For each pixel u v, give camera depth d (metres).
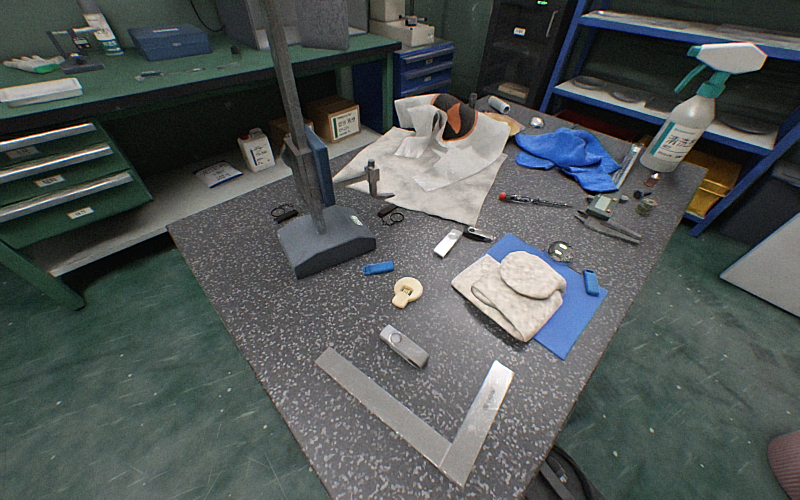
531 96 2.125
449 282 0.449
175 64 1.298
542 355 0.374
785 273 1.386
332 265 0.461
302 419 0.316
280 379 0.344
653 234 0.540
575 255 0.476
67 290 1.272
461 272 0.451
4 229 1.038
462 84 2.924
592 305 0.425
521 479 0.286
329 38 1.510
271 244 0.493
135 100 1.068
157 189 1.648
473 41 2.643
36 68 1.146
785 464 0.966
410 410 0.325
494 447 0.304
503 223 0.549
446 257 0.485
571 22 1.746
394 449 0.300
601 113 2.214
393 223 0.532
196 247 0.483
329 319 0.400
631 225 0.556
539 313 0.386
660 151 0.671
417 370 0.356
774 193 1.589
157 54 1.312
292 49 1.529
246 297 0.420
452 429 0.314
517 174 0.668
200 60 1.350
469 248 0.501
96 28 1.176
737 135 1.534
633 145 0.775
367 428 0.312
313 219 0.442
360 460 0.293
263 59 1.391
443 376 0.352
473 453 0.291
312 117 2.081
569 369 0.362
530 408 0.330
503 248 0.499
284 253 0.480
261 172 1.799
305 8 1.435
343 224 0.471
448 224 0.542
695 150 1.920
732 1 1.562
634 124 2.104
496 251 0.494
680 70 1.817
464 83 2.903
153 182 1.693
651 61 1.889
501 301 0.392
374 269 0.452
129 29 1.364
